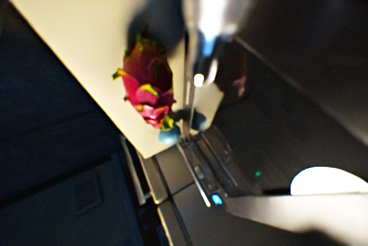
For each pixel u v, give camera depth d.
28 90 0.901
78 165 1.878
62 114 1.158
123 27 0.158
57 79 0.934
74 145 1.528
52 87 0.958
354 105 0.067
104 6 0.136
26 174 1.511
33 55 0.780
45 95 0.976
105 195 1.776
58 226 1.575
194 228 0.459
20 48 0.733
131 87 0.164
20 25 0.671
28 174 1.526
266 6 0.084
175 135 0.360
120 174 1.910
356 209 0.084
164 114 0.189
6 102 0.892
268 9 0.083
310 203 0.112
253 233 0.465
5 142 1.102
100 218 1.647
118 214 1.683
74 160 1.744
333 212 0.098
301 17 0.071
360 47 0.058
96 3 0.132
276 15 0.081
